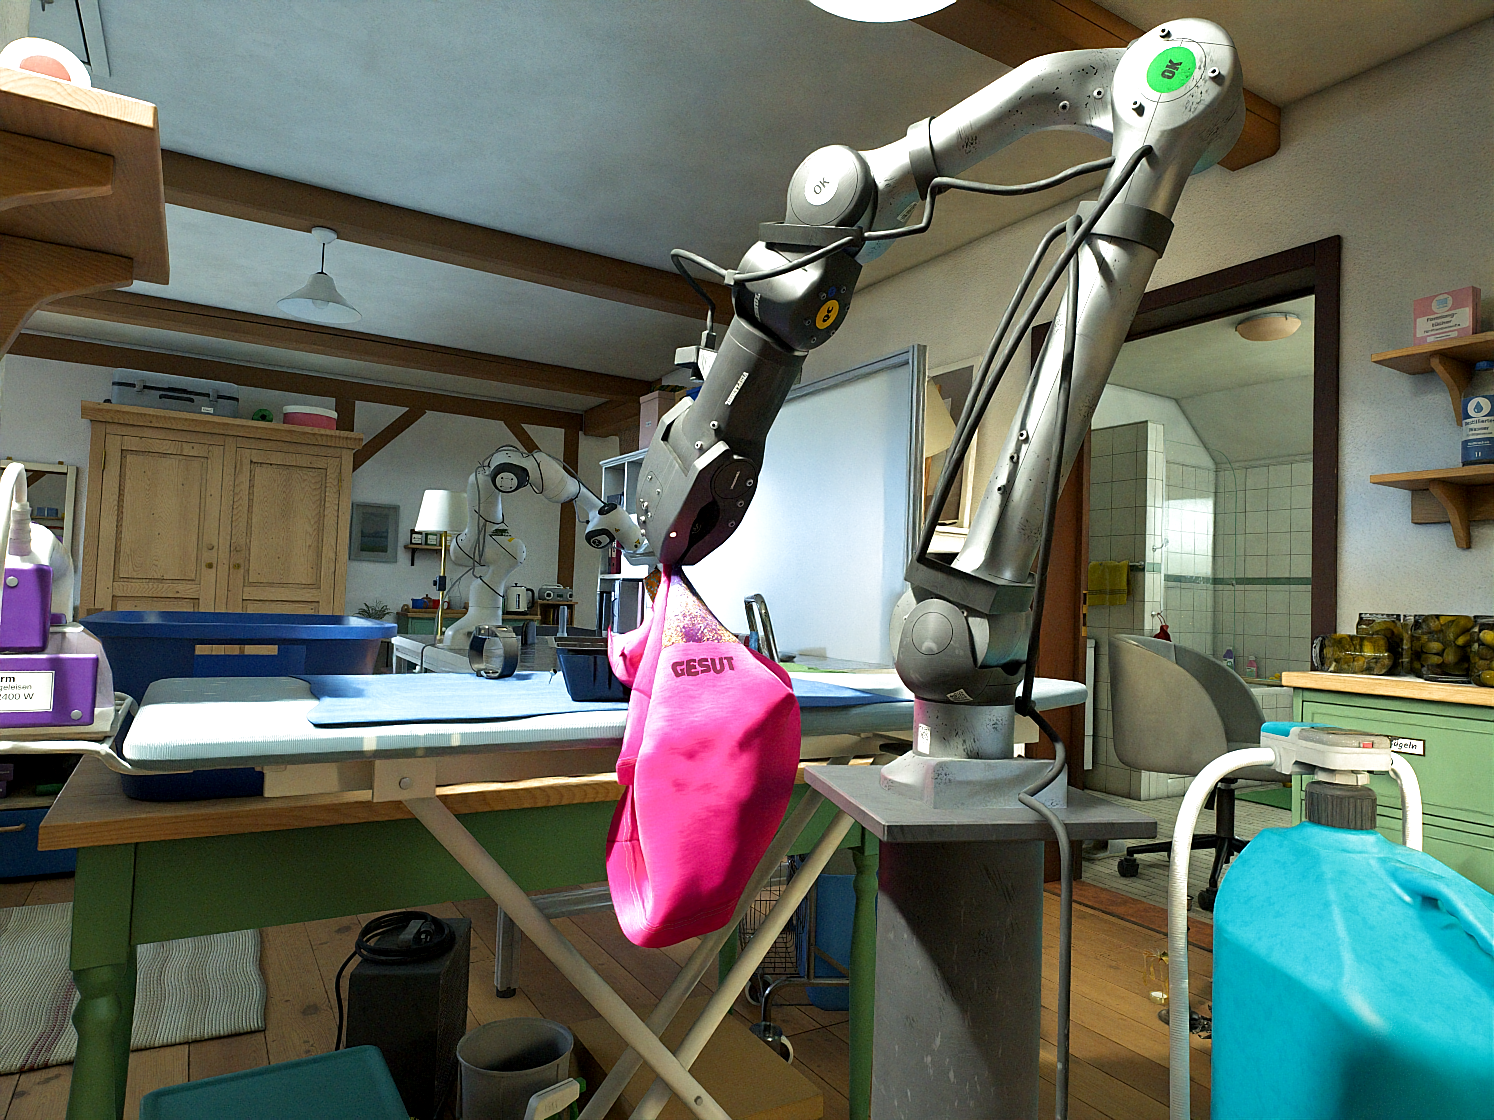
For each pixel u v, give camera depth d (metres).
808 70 2.565
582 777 1.224
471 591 3.104
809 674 1.231
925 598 0.567
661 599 0.779
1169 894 1.437
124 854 0.947
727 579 3.992
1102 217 0.546
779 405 0.724
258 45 2.543
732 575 3.955
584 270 3.976
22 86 0.580
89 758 1.229
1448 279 2.282
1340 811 1.375
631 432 5.612
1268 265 2.657
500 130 2.962
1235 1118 1.307
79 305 4.670
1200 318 3.045
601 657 0.799
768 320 0.680
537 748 0.709
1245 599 6.298
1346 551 2.451
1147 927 2.887
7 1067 1.814
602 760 0.870
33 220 0.778
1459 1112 1.045
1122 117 0.533
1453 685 1.800
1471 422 2.105
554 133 2.969
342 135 3.034
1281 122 2.663
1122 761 3.422
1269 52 2.406
